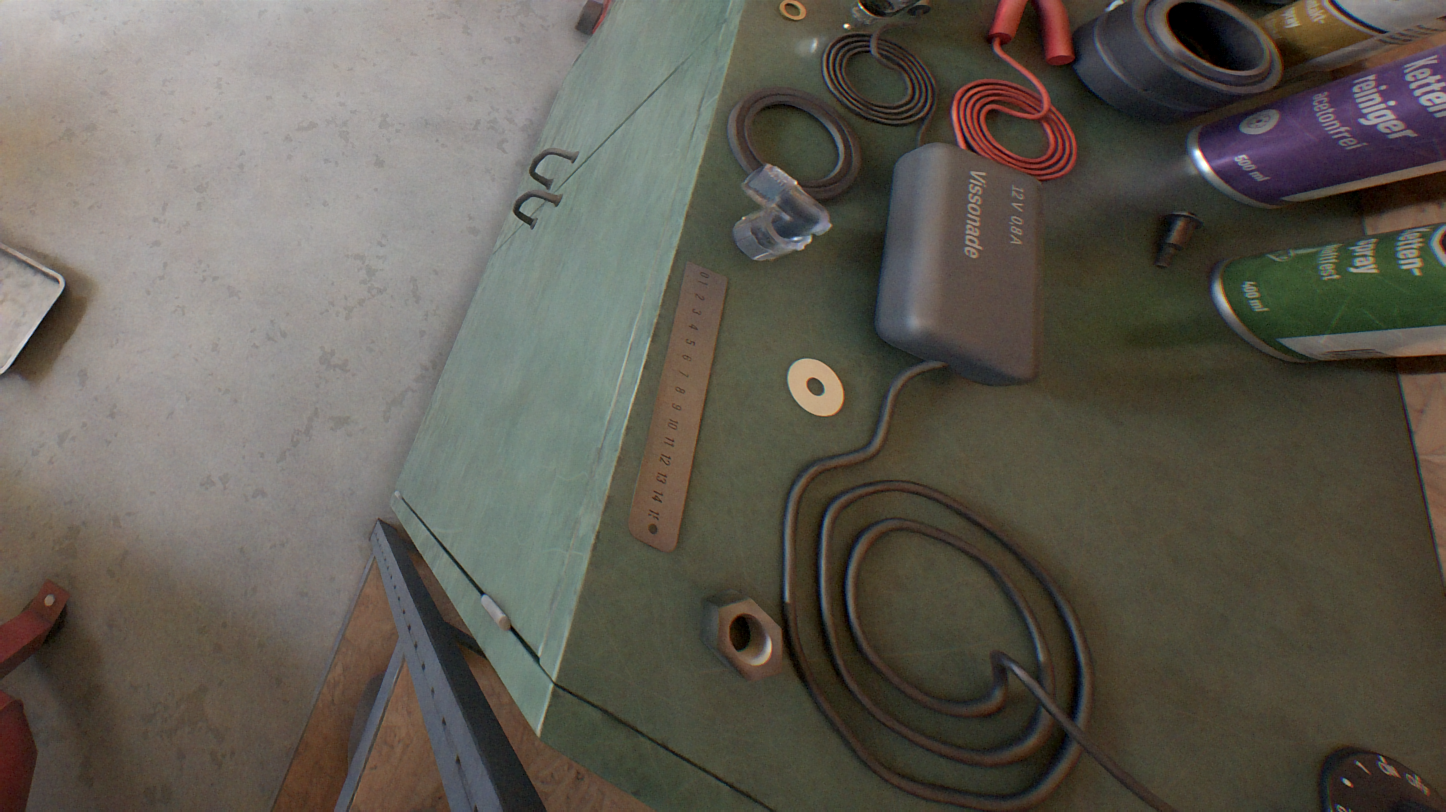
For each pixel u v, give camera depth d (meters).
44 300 1.239
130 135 1.402
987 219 0.359
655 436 0.343
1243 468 0.344
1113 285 0.387
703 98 0.468
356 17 1.556
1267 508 0.336
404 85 1.475
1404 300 0.316
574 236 0.654
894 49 0.456
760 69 0.449
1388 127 0.347
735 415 0.350
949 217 0.359
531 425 0.505
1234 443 0.350
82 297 1.247
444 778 0.363
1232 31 0.420
